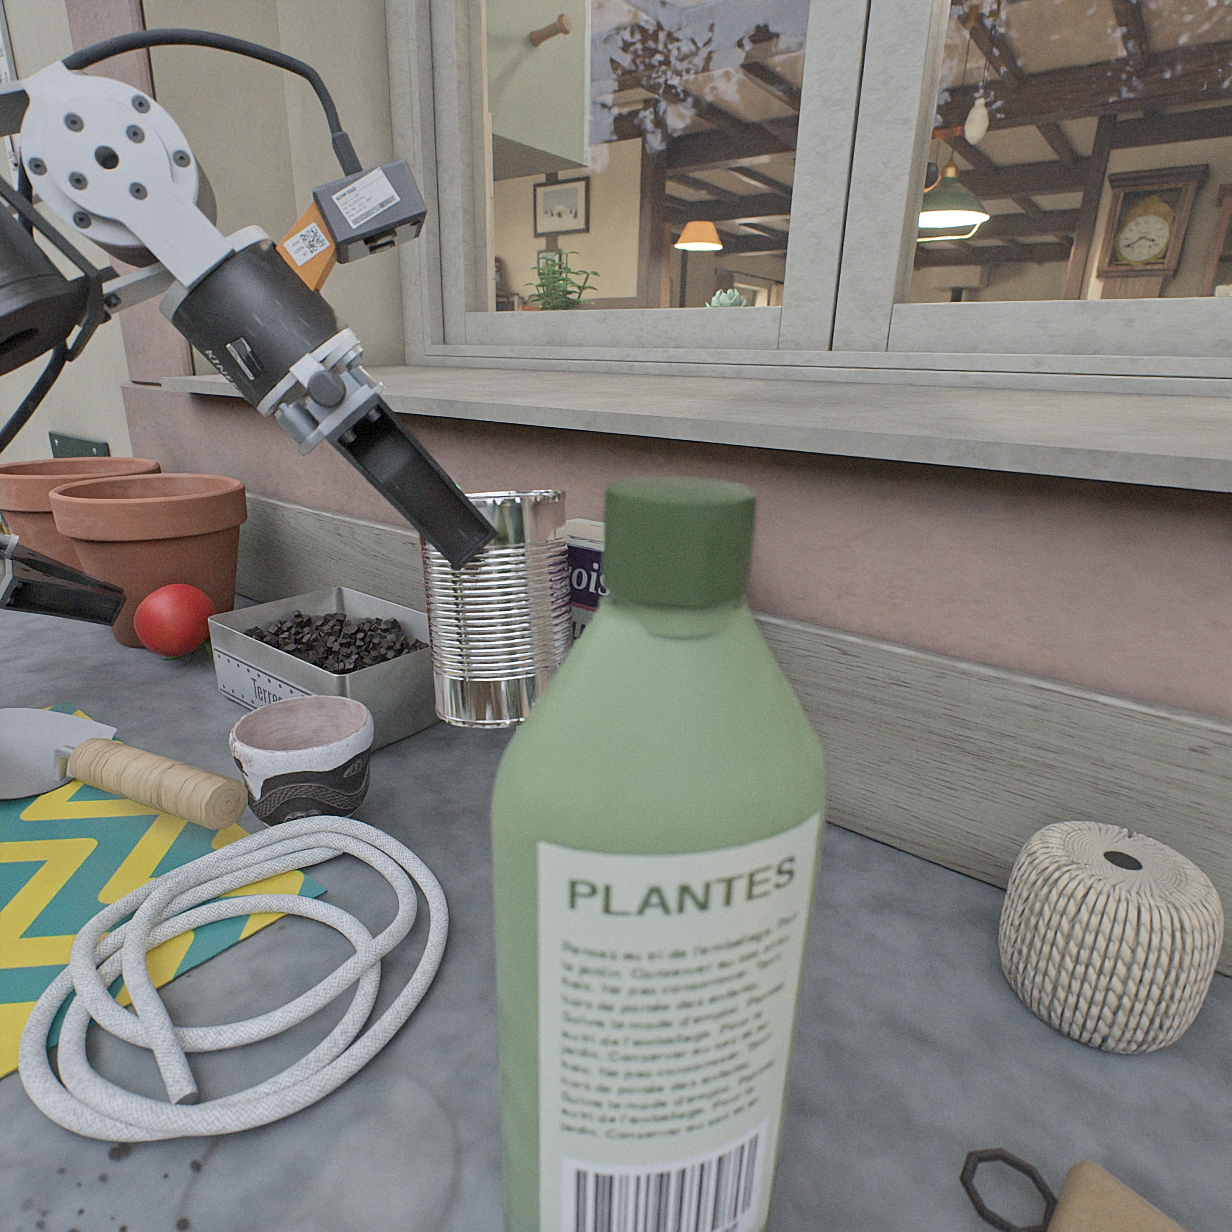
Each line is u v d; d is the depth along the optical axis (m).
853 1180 0.257
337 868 0.405
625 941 0.170
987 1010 0.327
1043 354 0.609
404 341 1.031
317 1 0.849
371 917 0.370
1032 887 0.317
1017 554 0.367
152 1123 0.253
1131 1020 0.294
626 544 0.158
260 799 0.407
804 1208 0.248
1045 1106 0.285
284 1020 0.301
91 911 0.366
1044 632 0.368
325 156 0.893
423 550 0.369
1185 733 0.335
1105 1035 0.303
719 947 0.175
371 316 0.986
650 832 0.162
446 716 0.378
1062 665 0.367
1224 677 0.329
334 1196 0.247
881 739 0.423
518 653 0.363
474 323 0.978
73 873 0.392
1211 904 0.292
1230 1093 0.292
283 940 0.354
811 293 0.709
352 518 0.686
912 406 0.480
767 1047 0.195
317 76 0.312
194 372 0.834
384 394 0.587
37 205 0.978
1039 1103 0.286
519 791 0.169
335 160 0.904
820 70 0.658
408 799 0.470
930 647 0.404
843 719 0.434
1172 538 0.329
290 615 0.645
